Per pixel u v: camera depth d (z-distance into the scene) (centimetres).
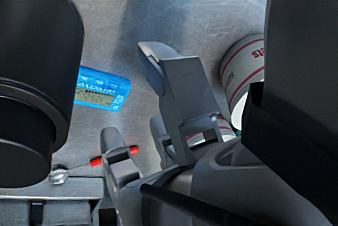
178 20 23.3
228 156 9.1
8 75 10.8
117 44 23.7
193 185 7.5
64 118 13.7
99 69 25.6
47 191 40.0
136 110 33.3
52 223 39.1
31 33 13.1
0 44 11.5
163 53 13.4
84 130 33.8
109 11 20.7
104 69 25.8
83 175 45.6
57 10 15.9
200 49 27.2
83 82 24.8
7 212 36.0
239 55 26.3
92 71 25.0
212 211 5.1
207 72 30.7
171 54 13.5
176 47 26.0
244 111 5.7
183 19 23.4
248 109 5.0
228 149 7.8
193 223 7.2
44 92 12.2
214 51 28.0
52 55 13.8
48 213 40.1
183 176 9.3
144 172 52.1
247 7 24.1
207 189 6.6
